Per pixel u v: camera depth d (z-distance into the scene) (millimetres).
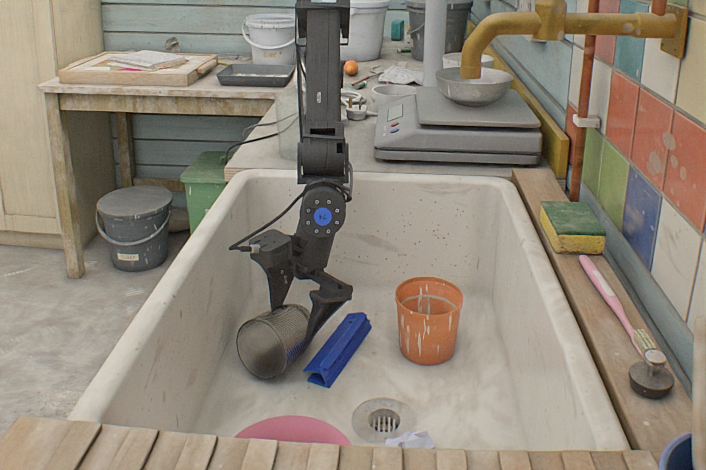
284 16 2523
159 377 616
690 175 607
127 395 538
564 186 1053
